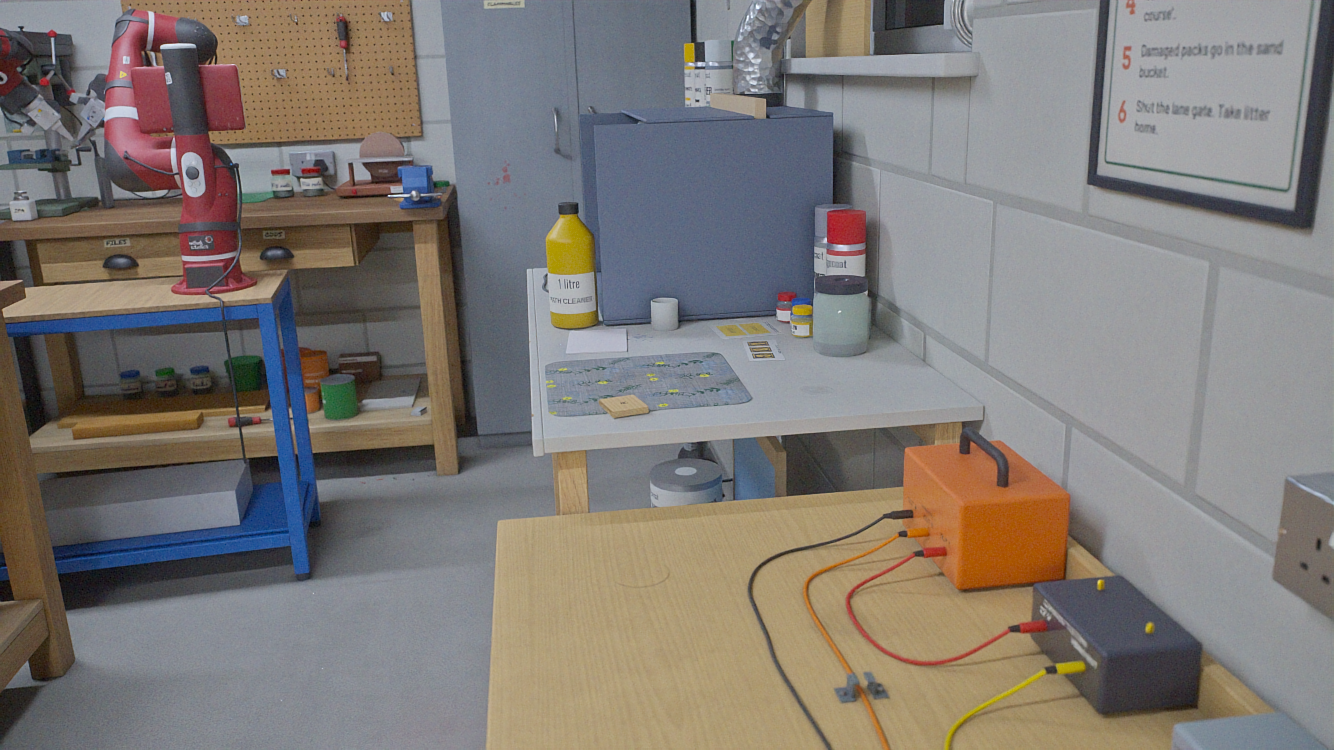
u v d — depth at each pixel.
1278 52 0.821
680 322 1.934
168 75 2.622
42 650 2.417
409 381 3.914
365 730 2.201
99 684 2.402
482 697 2.303
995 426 1.400
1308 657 0.841
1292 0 0.802
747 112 1.921
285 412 2.735
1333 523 0.746
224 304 2.633
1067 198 1.172
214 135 3.742
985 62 1.355
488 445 3.816
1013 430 1.347
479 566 2.911
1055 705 0.919
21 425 2.322
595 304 1.914
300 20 3.679
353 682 2.377
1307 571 0.775
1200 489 0.967
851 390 1.506
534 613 1.104
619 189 1.852
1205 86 0.912
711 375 1.595
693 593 1.134
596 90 3.506
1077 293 1.164
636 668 0.997
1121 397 1.090
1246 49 0.857
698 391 1.519
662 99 3.542
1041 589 0.987
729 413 1.426
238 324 3.952
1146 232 1.028
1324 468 0.811
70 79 3.569
